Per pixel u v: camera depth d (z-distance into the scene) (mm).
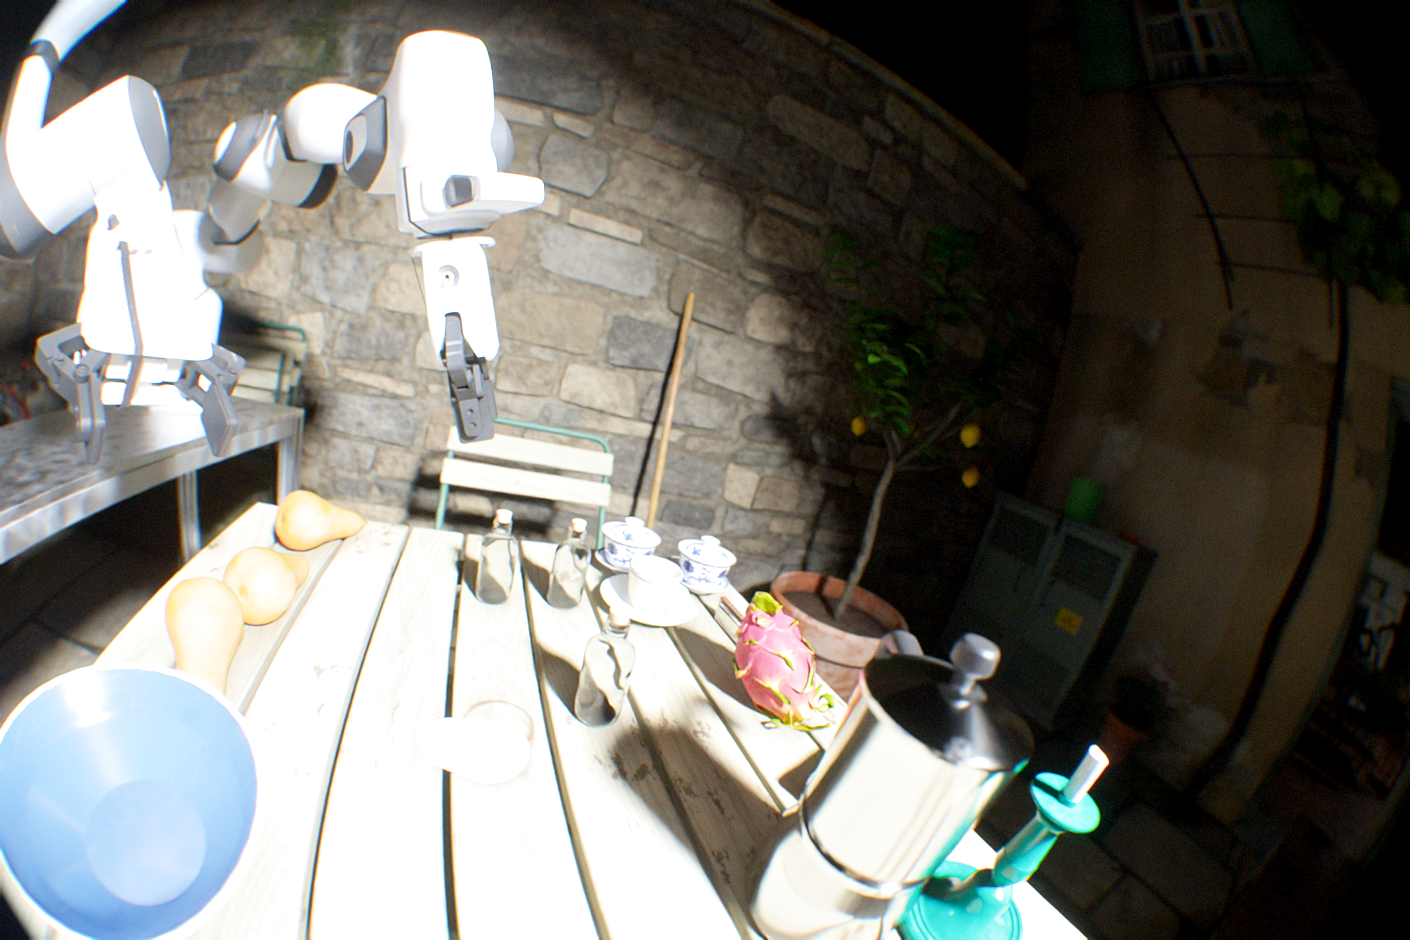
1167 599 1477
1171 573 1482
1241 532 1165
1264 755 779
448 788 883
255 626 296
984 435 2128
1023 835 185
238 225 528
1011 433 2197
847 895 170
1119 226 1751
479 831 220
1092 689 1721
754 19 1241
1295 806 699
